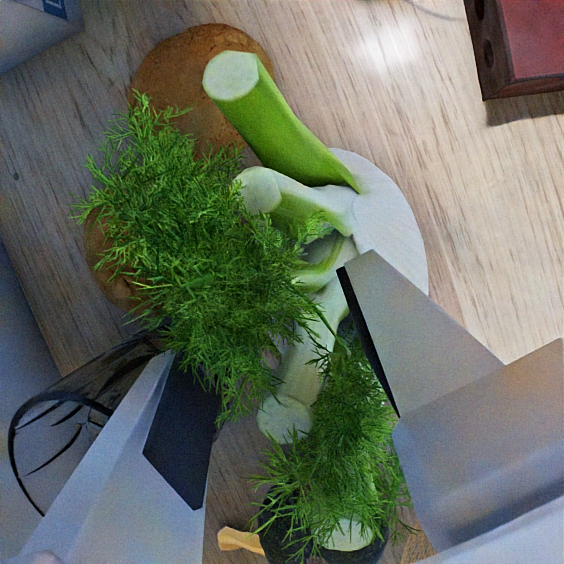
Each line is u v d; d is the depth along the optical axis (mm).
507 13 153
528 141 208
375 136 222
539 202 213
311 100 224
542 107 203
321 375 101
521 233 218
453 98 211
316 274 134
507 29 155
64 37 238
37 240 273
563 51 152
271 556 235
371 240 151
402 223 169
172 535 65
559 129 203
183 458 75
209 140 215
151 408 78
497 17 156
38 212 269
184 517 70
